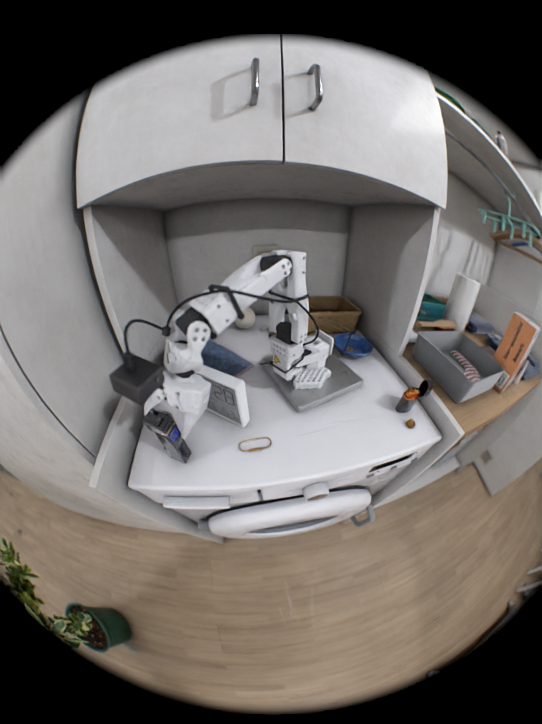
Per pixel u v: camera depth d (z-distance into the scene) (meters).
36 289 0.125
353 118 0.113
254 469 0.287
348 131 0.133
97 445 0.251
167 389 0.218
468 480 0.860
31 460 0.225
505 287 0.578
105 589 0.382
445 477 0.929
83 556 0.486
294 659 0.239
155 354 0.466
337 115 0.112
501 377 0.327
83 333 0.241
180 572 0.608
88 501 0.404
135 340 0.368
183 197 0.328
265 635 0.372
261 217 0.515
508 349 0.294
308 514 0.347
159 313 0.496
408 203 0.274
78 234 0.180
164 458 0.292
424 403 0.372
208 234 0.526
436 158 0.135
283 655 0.265
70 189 0.112
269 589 0.583
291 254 0.233
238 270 0.243
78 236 0.182
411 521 0.772
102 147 0.083
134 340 0.364
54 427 0.164
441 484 0.900
